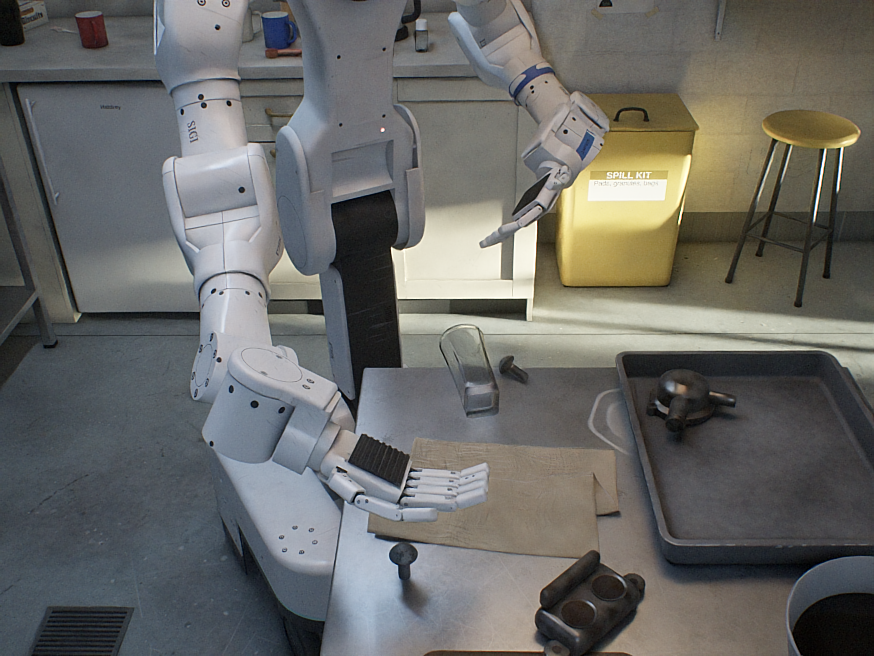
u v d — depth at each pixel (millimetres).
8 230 2712
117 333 3019
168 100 2638
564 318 3058
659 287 3225
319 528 1732
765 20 3048
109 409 2668
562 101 1530
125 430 2584
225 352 929
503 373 1307
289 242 1521
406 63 2544
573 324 3026
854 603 919
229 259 1033
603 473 1121
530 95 1564
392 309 1601
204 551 2187
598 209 3049
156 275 2968
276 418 878
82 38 2715
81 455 2494
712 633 918
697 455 1143
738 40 3087
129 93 2628
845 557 915
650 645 907
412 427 1205
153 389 2749
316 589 1677
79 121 2678
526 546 1020
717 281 3255
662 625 927
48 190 2804
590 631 885
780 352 1264
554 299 3165
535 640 914
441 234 2857
